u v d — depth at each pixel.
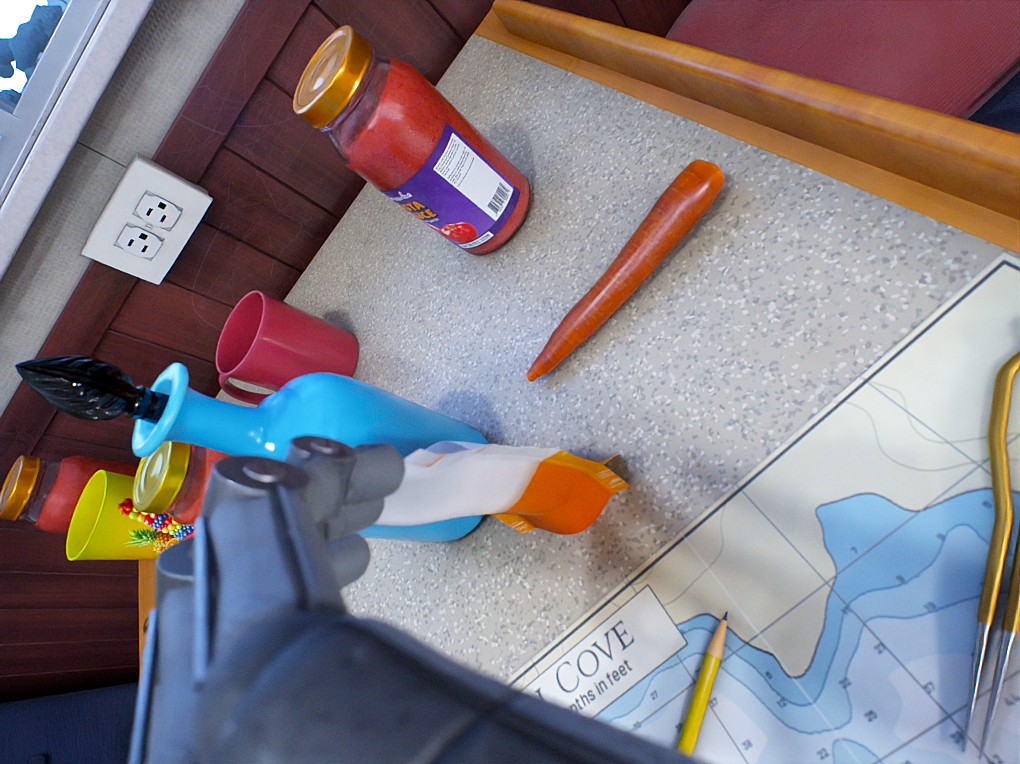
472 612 0.330
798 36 0.479
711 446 0.271
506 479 0.236
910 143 0.232
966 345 0.218
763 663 0.227
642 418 0.300
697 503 0.266
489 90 0.514
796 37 0.481
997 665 0.181
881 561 0.213
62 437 0.645
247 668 0.051
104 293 0.565
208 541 0.079
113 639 0.898
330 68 0.310
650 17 0.686
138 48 0.465
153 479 0.397
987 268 0.222
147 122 0.500
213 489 0.085
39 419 0.611
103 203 0.521
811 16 0.475
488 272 0.426
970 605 0.193
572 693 0.274
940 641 0.195
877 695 0.201
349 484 0.117
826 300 0.259
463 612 0.334
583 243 0.372
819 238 0.271
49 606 0.788
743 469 0.258
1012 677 0.180
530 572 0.313
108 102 0.477
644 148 0.365
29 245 0.512
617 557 0.283
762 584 0.237
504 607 0.316
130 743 0.875
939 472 0.211
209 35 0.483
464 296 0.435
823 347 0.253
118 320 0.594
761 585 0.237
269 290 0.659
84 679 0.921
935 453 0.213
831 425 0.240
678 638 0.251
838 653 0.212
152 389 0.242
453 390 0.407
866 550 0.217
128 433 0.683
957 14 0.412
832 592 0.220
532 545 0.318
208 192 0.561
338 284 0.578
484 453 0.211
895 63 0.427
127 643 0.919
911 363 0.228
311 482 0.094
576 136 0.413
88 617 0.839
